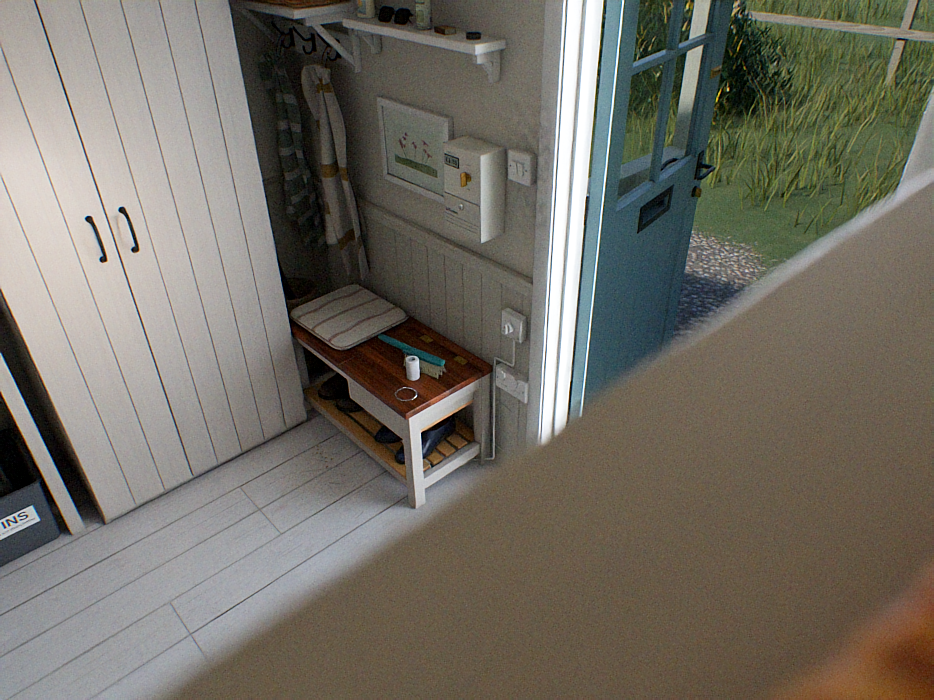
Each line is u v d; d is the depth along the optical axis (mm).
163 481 2507
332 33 2336
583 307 2175
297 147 2656
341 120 2378
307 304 2718
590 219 2009
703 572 84
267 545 2359
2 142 1751
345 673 74
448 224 2135
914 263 150
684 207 2560
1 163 1768
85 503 2533
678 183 2398
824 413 109
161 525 2439
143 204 2052
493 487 97
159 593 2206
